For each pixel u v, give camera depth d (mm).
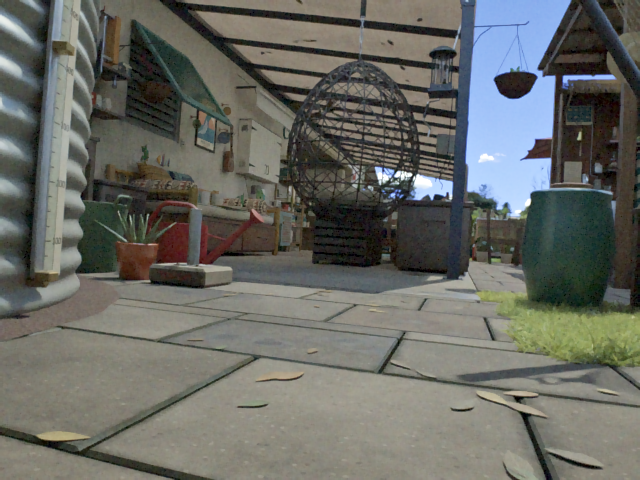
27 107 963
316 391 624
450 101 6084
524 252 1936
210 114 4528
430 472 415
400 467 421
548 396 672
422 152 9800
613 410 613
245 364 754
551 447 484
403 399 613
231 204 5567
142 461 400
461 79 3229
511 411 589
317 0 4082
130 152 4389
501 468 429
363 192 3308
